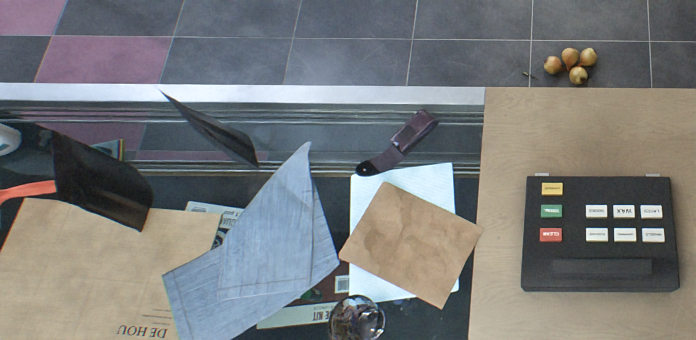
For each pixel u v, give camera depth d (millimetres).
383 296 1168
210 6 2521
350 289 1172
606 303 1172
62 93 1329
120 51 2431
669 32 2505
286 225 1214
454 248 1203
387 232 1212
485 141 1300
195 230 1211
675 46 2479
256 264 1185
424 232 1213
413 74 2411
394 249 1200
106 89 1335
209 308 1154
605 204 1194
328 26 2491
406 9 2530
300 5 2531
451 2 2546
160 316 1146
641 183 1224
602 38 2489
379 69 2417
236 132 1246
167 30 2472
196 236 1207
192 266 1180
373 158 1255
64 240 1199
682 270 1199
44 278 1170
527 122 1319
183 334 1131
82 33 2461
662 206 1193
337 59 2432
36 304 1151
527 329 1151
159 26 2479
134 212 1188
